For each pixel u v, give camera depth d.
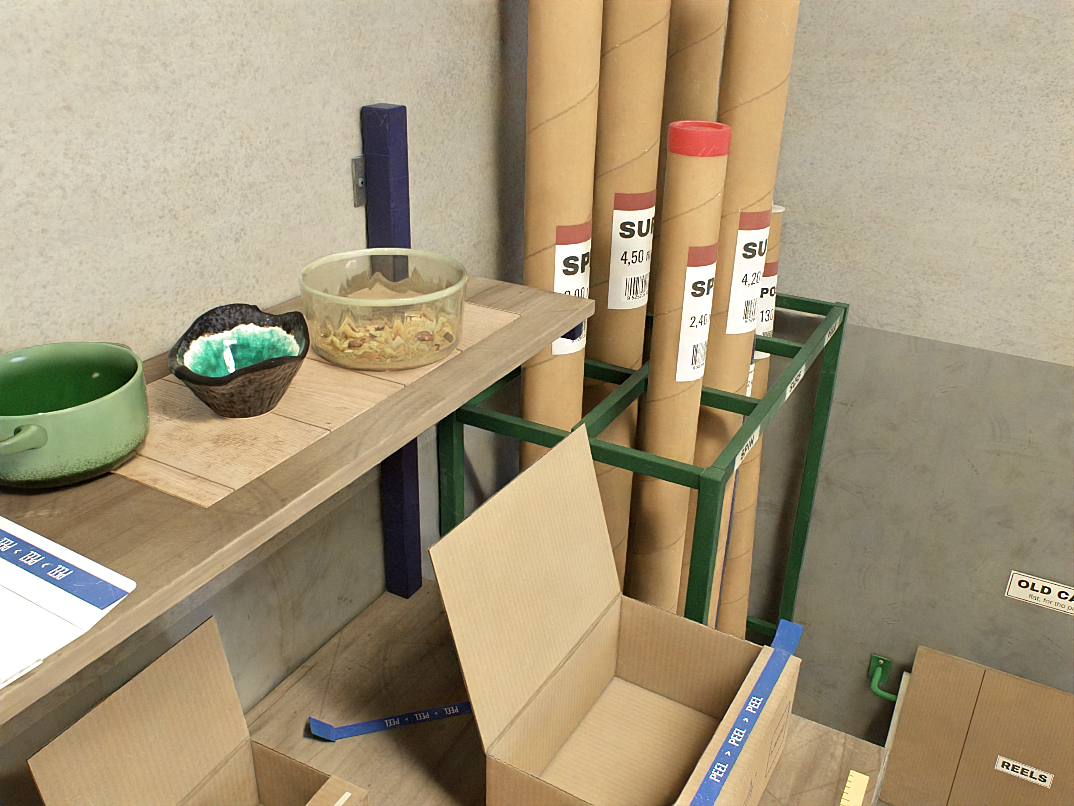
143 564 0.631
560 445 1.112
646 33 1.431
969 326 1.873
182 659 0.952
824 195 1.913
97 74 0.824
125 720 0.894
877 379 2.002
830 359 1.952
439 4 1.235
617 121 1.490
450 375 0.919
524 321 1.057
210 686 0.987
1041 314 1.802
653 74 1.464
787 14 1.330
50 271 0.828
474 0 1.303
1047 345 1.817
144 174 0.891
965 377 1.913
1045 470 1.906
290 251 1.092
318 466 0.754
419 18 1.205
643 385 1.569
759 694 1.065
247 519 0.683
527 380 1.475
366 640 1.345
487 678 0.984
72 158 0.821
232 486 0.719
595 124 1.320
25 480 0.688
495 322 1.046
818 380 2.066
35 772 0.814
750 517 2.079
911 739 2.152
